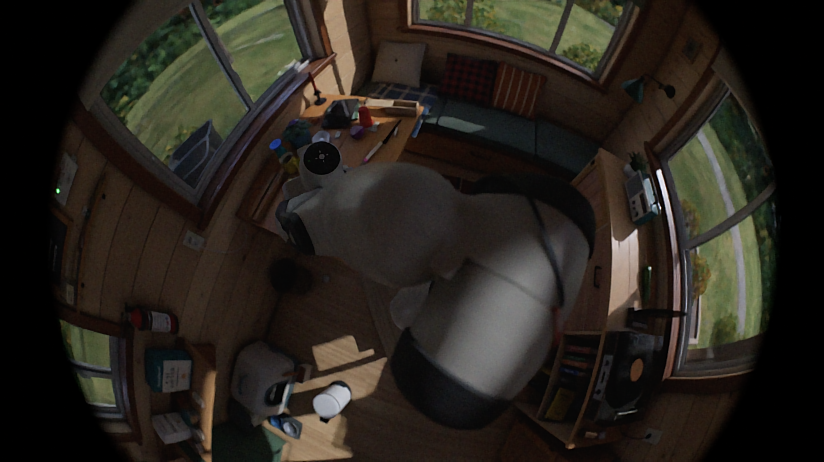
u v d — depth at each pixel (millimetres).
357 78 1603
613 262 790
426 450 1137
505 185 157
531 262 124
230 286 1017
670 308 562
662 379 431
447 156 1806
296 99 1093
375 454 1122
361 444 1153
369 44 1507
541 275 120
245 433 927
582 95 1277
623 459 348
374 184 140
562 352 981
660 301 670
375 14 1233
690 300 499
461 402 106
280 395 1221
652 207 715
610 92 1097
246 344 1207
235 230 986
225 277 969
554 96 1428
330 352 1406
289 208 374
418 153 1975
